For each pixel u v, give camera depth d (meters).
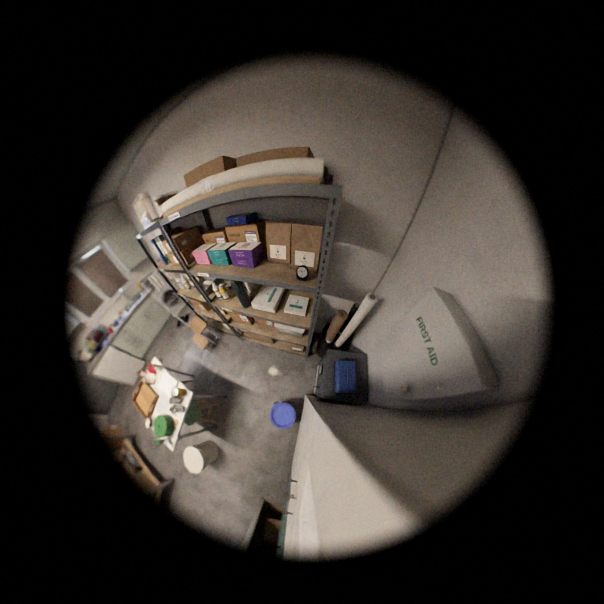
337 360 0.834
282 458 0.755
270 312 0.983
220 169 0.318
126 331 0.638
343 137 0.270
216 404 0.980
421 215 0.415
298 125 0.240
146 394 0.383
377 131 0.202
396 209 0.493
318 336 1.913
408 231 0.554
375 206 0.524
